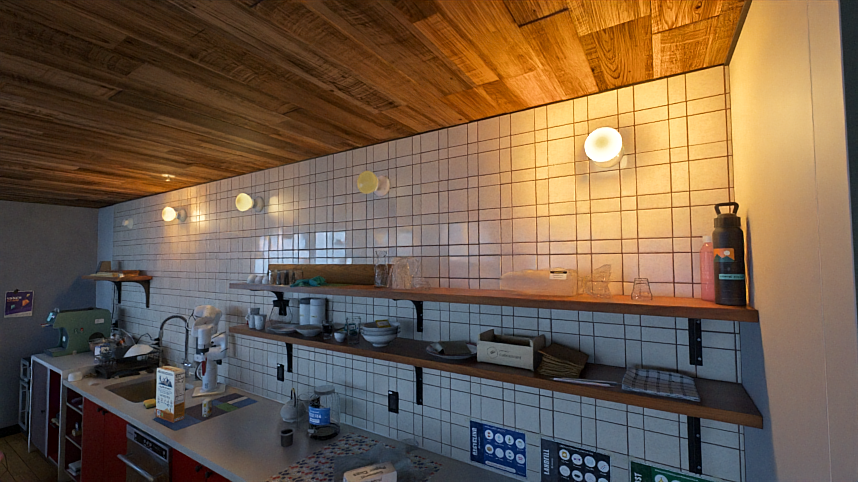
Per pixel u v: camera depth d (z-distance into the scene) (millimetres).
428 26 1076
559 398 1555
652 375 1273
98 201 4126
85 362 3334
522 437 1631
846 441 536
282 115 1730
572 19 1056
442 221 1889
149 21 1046
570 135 1561
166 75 1351
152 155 2370
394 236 2054
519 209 1671
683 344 1328
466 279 1805
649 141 1404
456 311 1832
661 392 1136
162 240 3603
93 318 3770
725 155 1280
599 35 1127
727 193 1273
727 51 1213
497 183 1733
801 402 708
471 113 1723
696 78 1330
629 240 1430
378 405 2080
